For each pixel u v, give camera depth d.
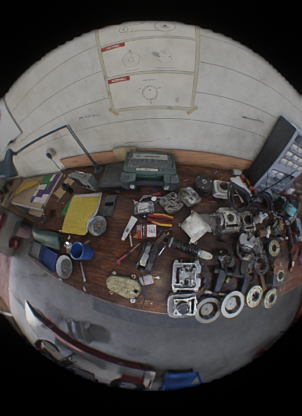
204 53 0.157
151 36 0.116
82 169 0.817
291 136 0.214
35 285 1.071
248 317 0.719
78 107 0.410
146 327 0.875
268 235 0.423
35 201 0.780
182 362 0.541
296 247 0.353
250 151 0.515
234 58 0.125
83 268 0.465
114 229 0.554
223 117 0.400
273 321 0.504
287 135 0.236
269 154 0.397
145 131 0.559
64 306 0.968
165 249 0.489
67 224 0.571
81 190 0.705
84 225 0.560
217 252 0.432
